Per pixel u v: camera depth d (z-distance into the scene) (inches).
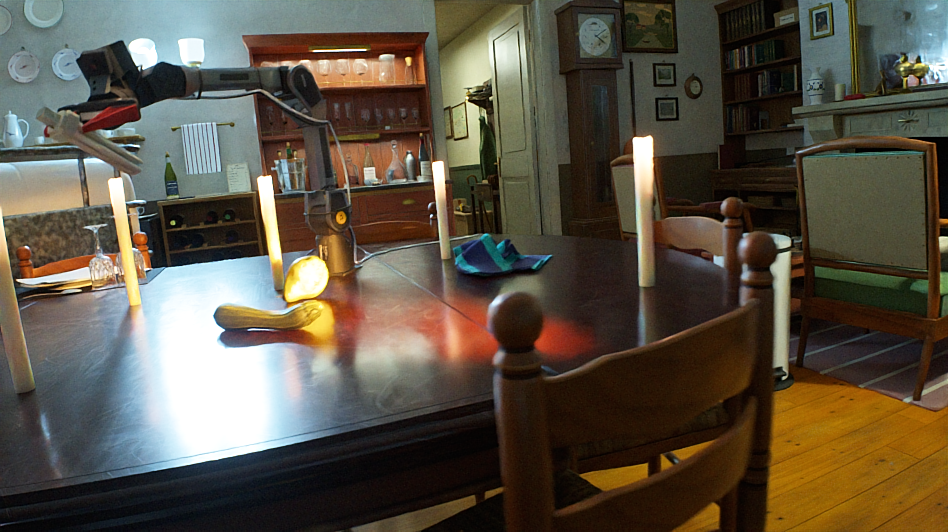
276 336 29.17
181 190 144.63
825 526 52.30
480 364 22.35
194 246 140.50
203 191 146.57
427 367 22.52
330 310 34.17
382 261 52.91
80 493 14.58
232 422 18.58
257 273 51.99
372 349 25.54
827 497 56.92
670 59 191.88
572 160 180.80
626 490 16.78
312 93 43.65
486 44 254.44
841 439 68.30
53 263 60.19
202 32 141.50
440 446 18.15
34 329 35.22
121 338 31.19
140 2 135.26
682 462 17.77
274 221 41.94
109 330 33.42
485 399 18.88
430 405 18.77
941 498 52.90
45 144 125.63
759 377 22.76
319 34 141.72
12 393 22.58
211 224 136.54
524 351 14.92
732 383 18.71
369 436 17.33
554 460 21.05
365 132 150.03
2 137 127.80
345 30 154.01
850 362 92.01
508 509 15.85
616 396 16.16
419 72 158.00
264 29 146.73
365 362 23.79
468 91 267.72
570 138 180.18
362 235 71.64
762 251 21.84
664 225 51.93
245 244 139.89
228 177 147.40
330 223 45.61
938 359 87.98
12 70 126.19
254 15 145.39
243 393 21.24
